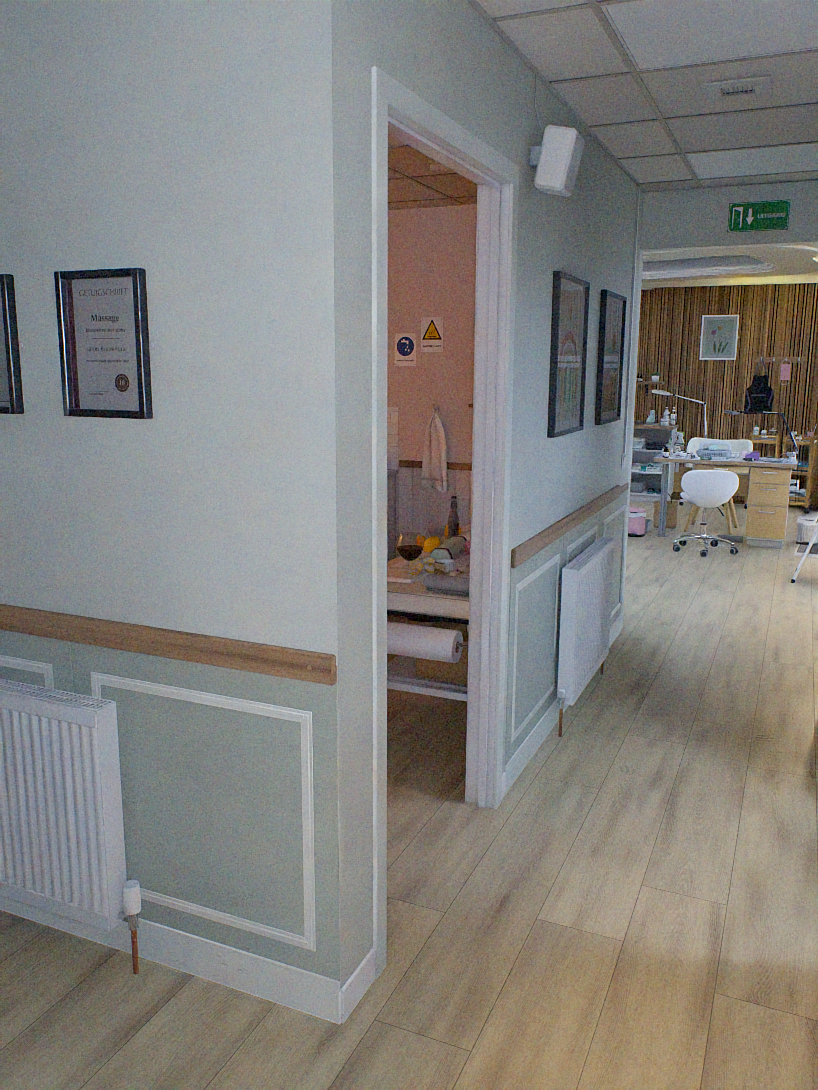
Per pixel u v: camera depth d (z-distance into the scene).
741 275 8.747
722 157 4.023
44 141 2.029
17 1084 1.942
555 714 3.907
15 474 2.247
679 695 4.277
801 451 10.015
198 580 2.071
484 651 3.058
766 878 2.746
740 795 3.279
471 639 3.083
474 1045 2.062
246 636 2.043
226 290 1.904
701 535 7.616
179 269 1.942
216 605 2.063
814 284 9.696
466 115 2.380
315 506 1.908
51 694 2.245
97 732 2.157
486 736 3.113
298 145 1.778
